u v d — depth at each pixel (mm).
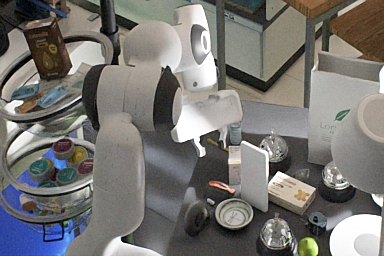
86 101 2171
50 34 2685
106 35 2740
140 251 2225
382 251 2431
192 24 2528
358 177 2310
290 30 4721
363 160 2286
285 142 2749
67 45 3208
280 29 4639
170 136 4540
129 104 2141
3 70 3127
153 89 2136
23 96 2692
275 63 4694
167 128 2154
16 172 3129
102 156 2115
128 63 2199
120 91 2145
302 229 2588
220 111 2664
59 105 2661
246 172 2614
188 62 2519
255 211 2641
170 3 4810
